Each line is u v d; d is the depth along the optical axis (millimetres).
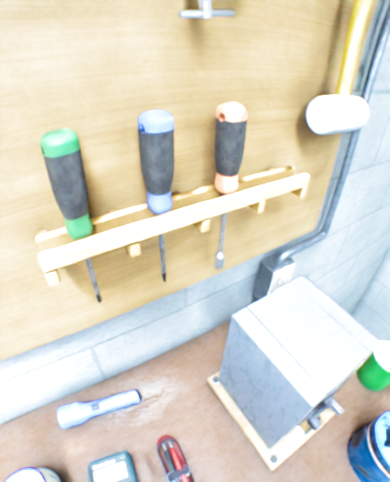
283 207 527
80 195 230
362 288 1443
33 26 195
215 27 273
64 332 403
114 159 303
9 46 194
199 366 601
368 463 383
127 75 259
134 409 517
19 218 279
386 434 373
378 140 644
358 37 314
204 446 462
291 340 380
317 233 716
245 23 286
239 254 532
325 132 368
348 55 328
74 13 204
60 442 454
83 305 395
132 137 300
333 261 906
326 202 654
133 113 285
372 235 1021
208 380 563
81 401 522
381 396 522
